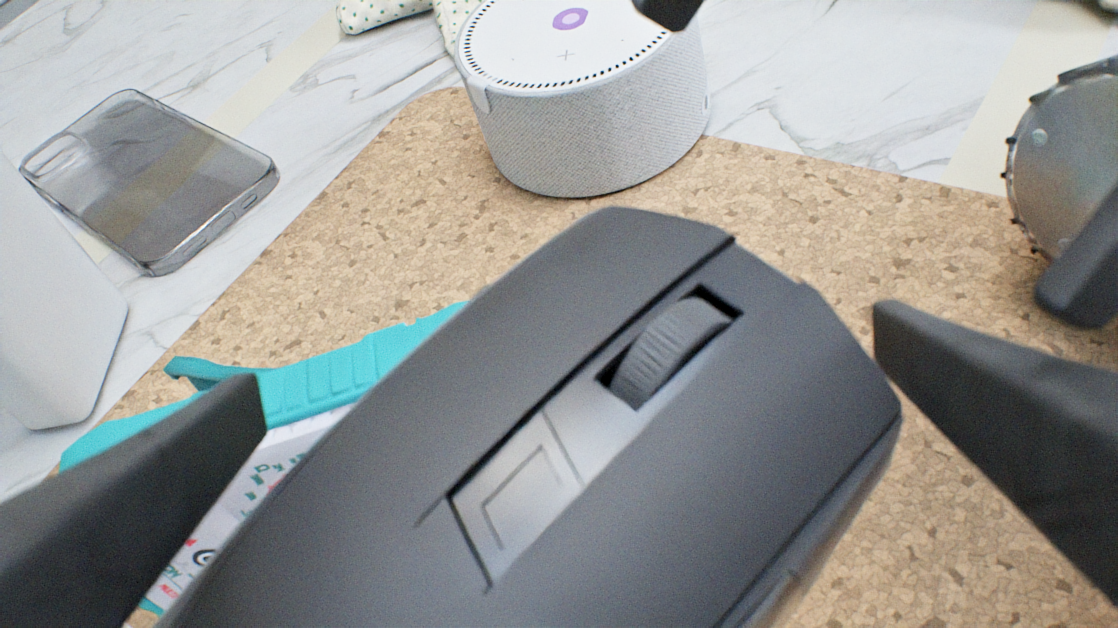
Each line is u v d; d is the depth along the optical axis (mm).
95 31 630
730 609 113
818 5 443
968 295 313
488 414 122
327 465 126
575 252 140
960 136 366
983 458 102
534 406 122
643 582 111
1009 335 300
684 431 118
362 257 404
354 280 396
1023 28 397
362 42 528
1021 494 94
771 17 446
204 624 120
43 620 81
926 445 283
